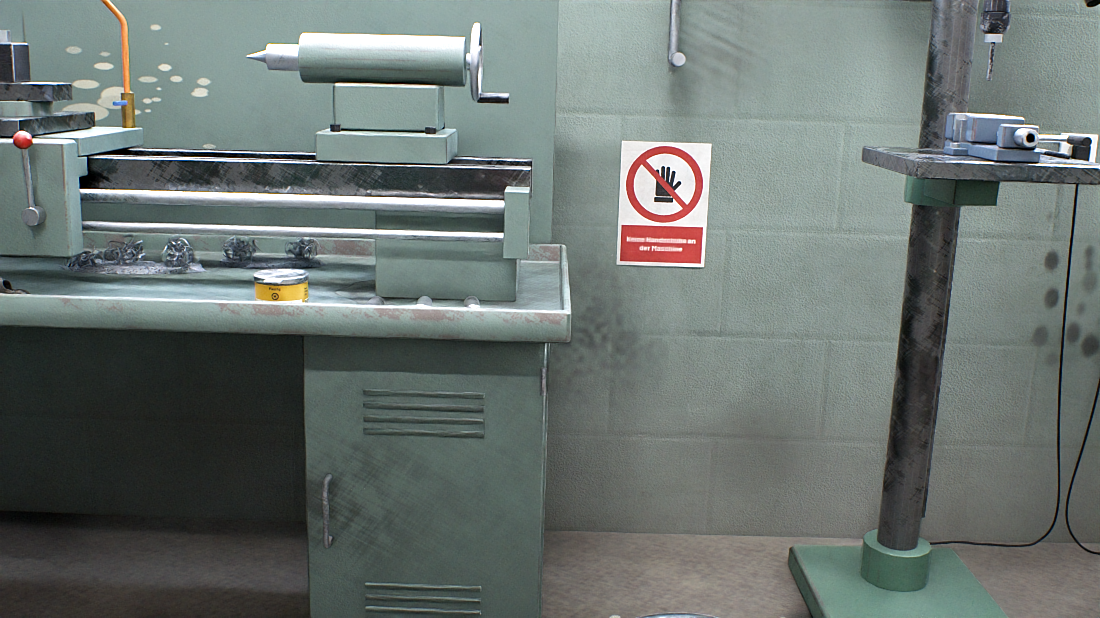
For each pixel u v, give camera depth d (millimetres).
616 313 2453
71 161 1649
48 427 2525
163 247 2182
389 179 1760
